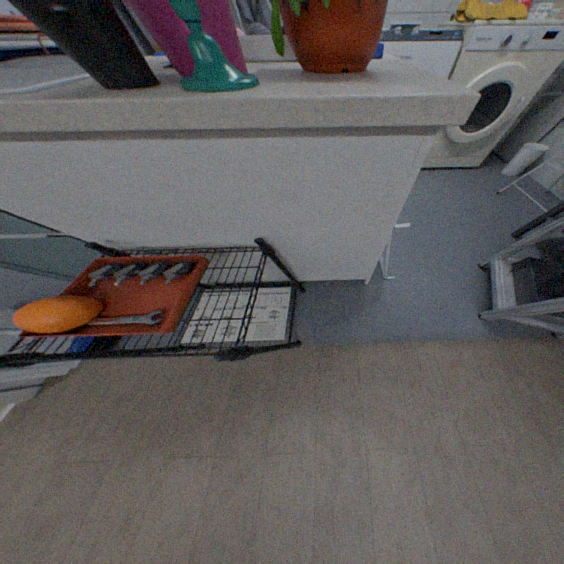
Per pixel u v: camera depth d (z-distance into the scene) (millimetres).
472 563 487
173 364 779
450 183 1662
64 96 207
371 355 796
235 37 260
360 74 292
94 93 216
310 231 498
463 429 649
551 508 542
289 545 505
